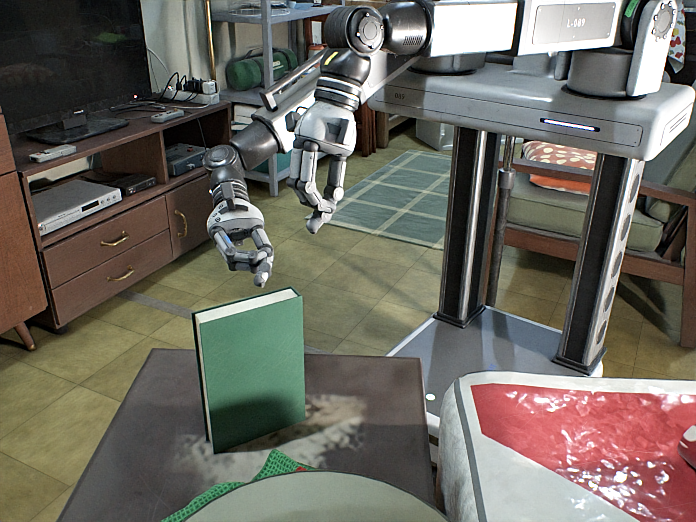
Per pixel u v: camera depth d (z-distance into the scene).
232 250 0.977
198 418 0.941
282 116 1.114
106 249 2.235
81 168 2.652
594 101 1.118
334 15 0.813
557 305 2.416
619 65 1.103
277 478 0.347
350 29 0.789
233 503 0.344
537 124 1.179
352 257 2.753
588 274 1.514
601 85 1.123
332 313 2.346
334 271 2.637
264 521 0.372
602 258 1.480
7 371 2.015
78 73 2.197
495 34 0.925
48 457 1.689
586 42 1.039
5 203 1.848
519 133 1.209
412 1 0.866
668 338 2.226
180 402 0.973
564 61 1.195
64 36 2.117
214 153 1.091
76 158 2.047
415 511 0.343
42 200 2.196
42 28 2.041
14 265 1.919
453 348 1.698
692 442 0.704
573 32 1.009
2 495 1.574
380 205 3.275
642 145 1.085
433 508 0.329
